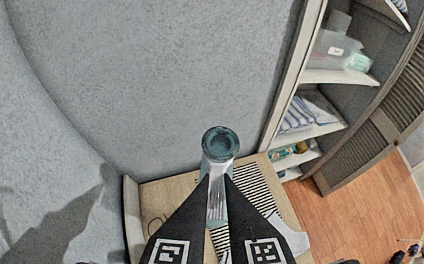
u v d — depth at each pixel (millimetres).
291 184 1508
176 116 361
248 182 551
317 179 1466
